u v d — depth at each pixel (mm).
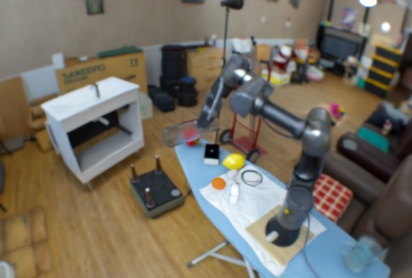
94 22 2670
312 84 4798
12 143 2354
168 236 1581
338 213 1152
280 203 825
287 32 5176
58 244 1389
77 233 1505
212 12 3689
